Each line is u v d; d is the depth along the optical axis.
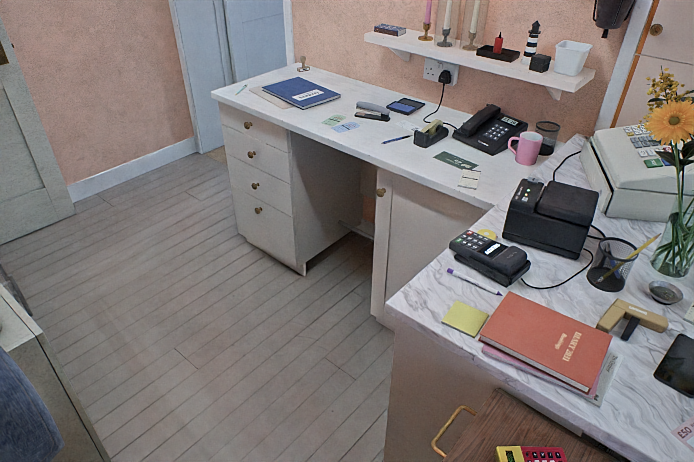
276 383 2.053
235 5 3.325
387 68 2.227
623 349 0.994
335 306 2.411
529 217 1.207
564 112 1.799
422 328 1.053
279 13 3.617
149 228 2.917
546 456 0.838
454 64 1.967
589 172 1.490
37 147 2.701
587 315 1.069
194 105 3.448
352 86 2.301
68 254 2.719
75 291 2.485
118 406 1.963
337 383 2.054
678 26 1.451
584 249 1.219
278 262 2.676
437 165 1.701
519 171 1.671
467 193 1.557
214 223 2.961
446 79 1.983
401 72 2.187
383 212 1.890
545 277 1.167
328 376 2.082
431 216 1.748
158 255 2.717
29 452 0.744
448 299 1.106
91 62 2.890
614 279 1.158
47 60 2.711
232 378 2.070
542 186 1.269
